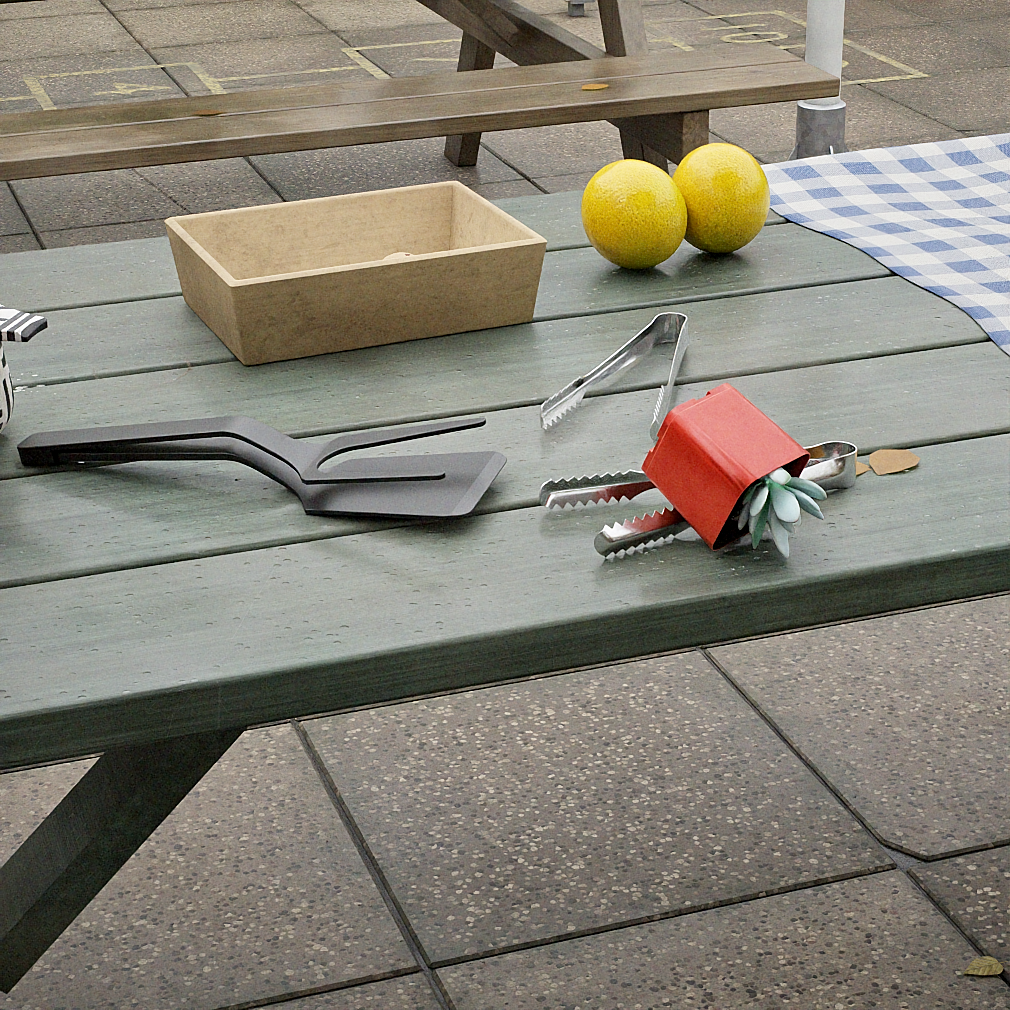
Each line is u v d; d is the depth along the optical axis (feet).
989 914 7.092
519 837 7.535
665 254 5.225
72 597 3.733
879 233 5.518
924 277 5.201
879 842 7.507
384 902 7.195
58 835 4.835
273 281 4.650
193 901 7.214
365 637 3.587
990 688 8.438
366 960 6.908
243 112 10.739
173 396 4.578
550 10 19.888
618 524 3.831
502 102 10.840
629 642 3.693
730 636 3.756
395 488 4.064
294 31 19.231
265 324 4.694
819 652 8.720
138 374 4.698
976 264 5.286
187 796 7.805
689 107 11.001
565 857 7.420
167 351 4.824
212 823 7.642
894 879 7.275
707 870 7.338
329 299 4.725
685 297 5.111
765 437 3.804
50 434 4.280
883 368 4.670
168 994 6.764
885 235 5.502
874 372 4.649
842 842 7.480
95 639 3.593
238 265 5.129
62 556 3.882
